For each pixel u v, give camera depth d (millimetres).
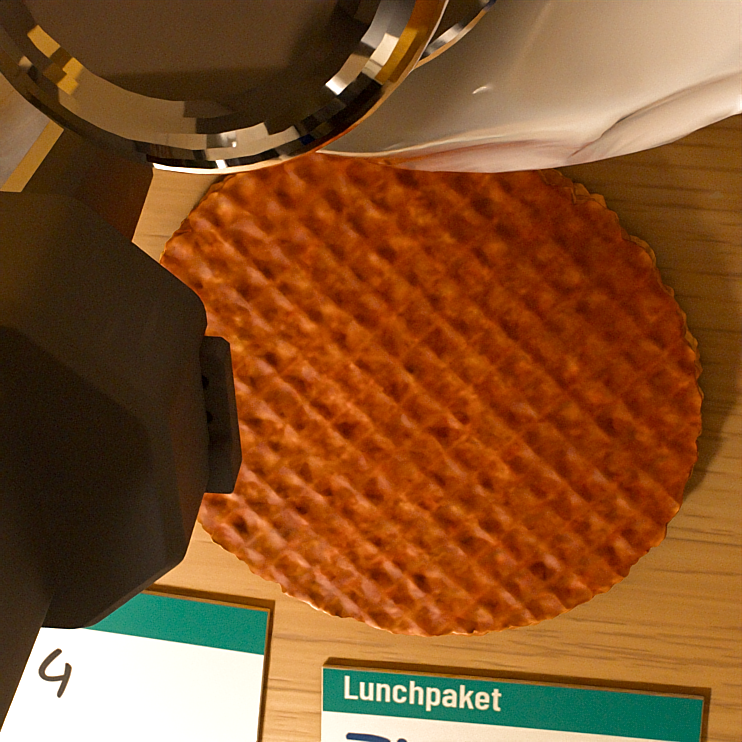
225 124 76
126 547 202
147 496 196
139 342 192
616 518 296
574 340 285
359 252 283
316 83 75
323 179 280
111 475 194
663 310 281
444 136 133
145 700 328
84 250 194
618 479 293
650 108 148
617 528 297
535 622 307
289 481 302
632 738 318
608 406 289
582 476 294
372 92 76
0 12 75
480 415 292
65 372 185
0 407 183
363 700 322
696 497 299
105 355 187
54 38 75
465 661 317
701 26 137
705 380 291
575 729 319
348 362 291
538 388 289
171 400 192
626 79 137
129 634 323
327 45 74
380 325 288
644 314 282
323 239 283
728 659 310
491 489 297
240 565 316
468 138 135
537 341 286
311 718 326
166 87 75
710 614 307
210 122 76
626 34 134
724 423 293
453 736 323
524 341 286
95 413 188
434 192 278
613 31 133
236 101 75
